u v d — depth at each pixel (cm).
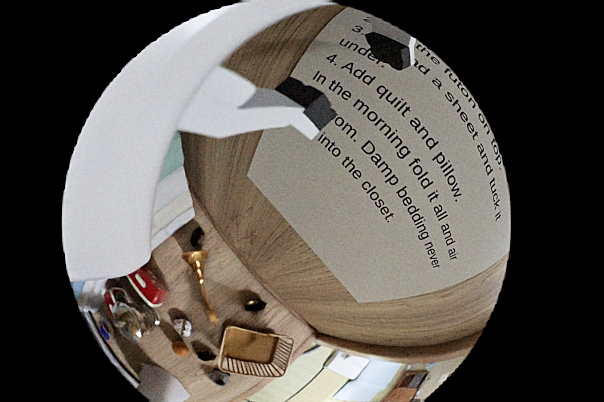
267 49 5.9
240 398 20.0
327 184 11.2
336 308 22.0
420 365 102.5
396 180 7.4
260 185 17.0
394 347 16.4
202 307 31.8
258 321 36.1
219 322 31.9
